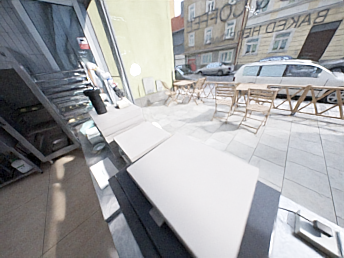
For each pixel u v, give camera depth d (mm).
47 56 1688
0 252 1068
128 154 537
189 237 184
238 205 215
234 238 177
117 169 727
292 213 464
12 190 1657
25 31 1794
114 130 721
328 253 359
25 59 1882
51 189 1604
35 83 1300
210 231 187
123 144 611
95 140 988
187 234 187
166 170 302
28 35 1826
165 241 243
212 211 211
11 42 1740
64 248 1046
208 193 240
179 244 237
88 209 1321
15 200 1514
